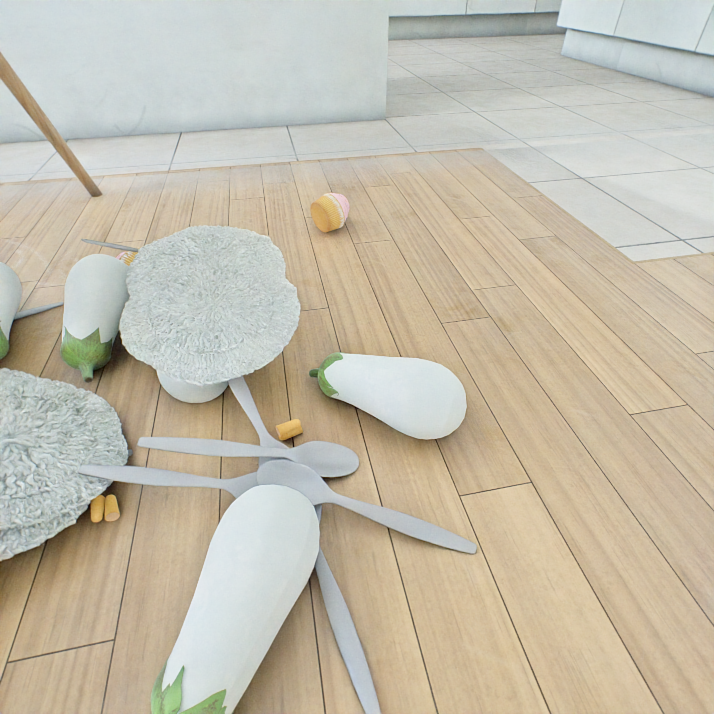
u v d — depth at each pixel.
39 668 0.301
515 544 0.363
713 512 0.382
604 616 0.322
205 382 0.401
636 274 0.674
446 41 2.684
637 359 0.530
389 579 0.343
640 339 0.558
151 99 1.198
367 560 0.354
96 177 0.999
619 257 0.713
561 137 1.201
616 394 0.487
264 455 0.391
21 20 1.047
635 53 1.830
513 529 0.372
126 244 0.758
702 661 0.301
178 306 0.455
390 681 0.294
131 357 0.539
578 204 0.869
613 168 1.019
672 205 0.862
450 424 0.403
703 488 0.400
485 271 0.683
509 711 0.282
